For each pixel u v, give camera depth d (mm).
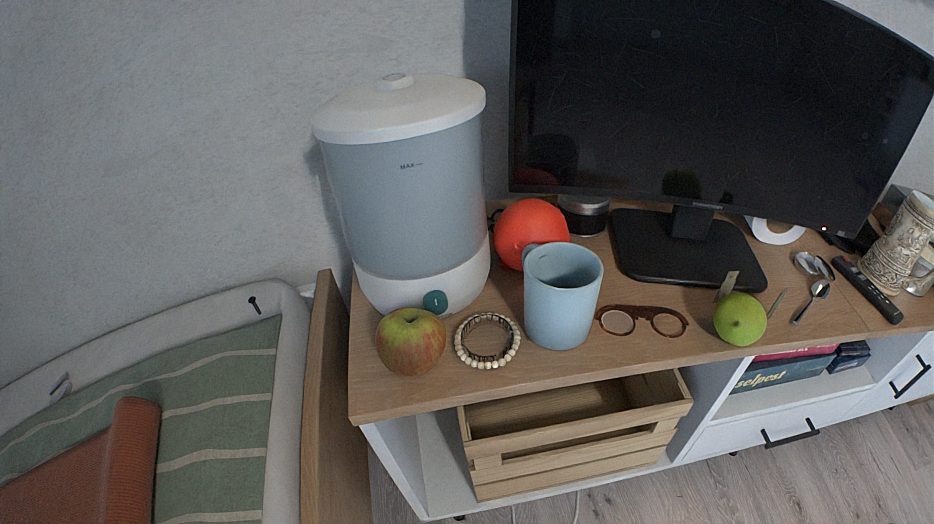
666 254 574
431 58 440
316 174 534
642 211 630
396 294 439
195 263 567
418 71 452
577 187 498
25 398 430
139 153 364
